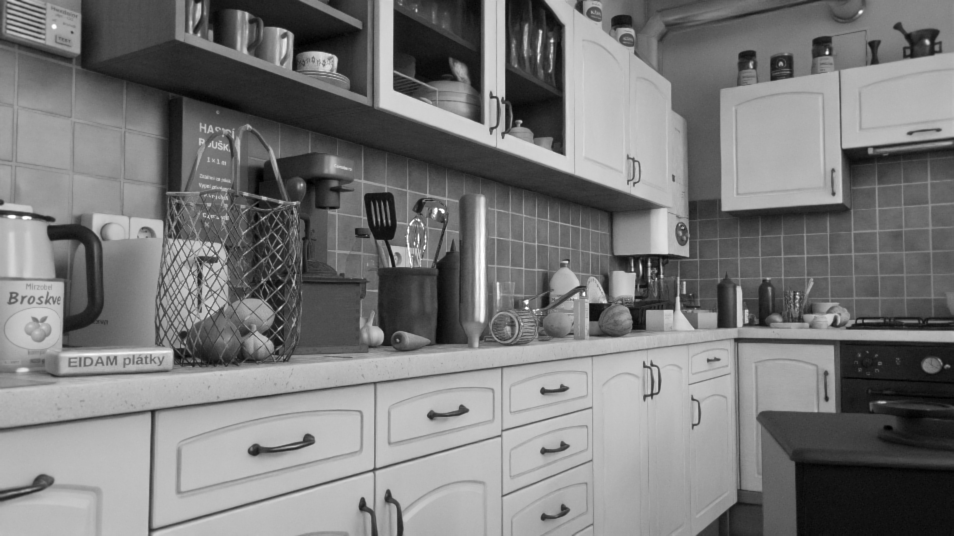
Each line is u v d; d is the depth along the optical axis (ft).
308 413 3.632
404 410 4.228
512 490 5.197
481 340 6.016
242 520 3.270
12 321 3.066
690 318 9.937
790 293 10.767
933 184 10.708
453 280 5.549
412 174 7.419
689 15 11.584
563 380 5.901
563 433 5.875
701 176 12.521
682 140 11.968
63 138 4.549
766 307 11.415
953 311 10.512
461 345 5.319
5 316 3.059
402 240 7.258
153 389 2.858
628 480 6.960
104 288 3.987
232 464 3.234
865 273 11.122
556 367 5.805
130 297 3.864
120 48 4.433
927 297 10.689
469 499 4.750
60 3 4.579
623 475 6.864
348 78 5.588
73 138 4.601
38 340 3.121
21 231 3.575
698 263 12.468
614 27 10.559
